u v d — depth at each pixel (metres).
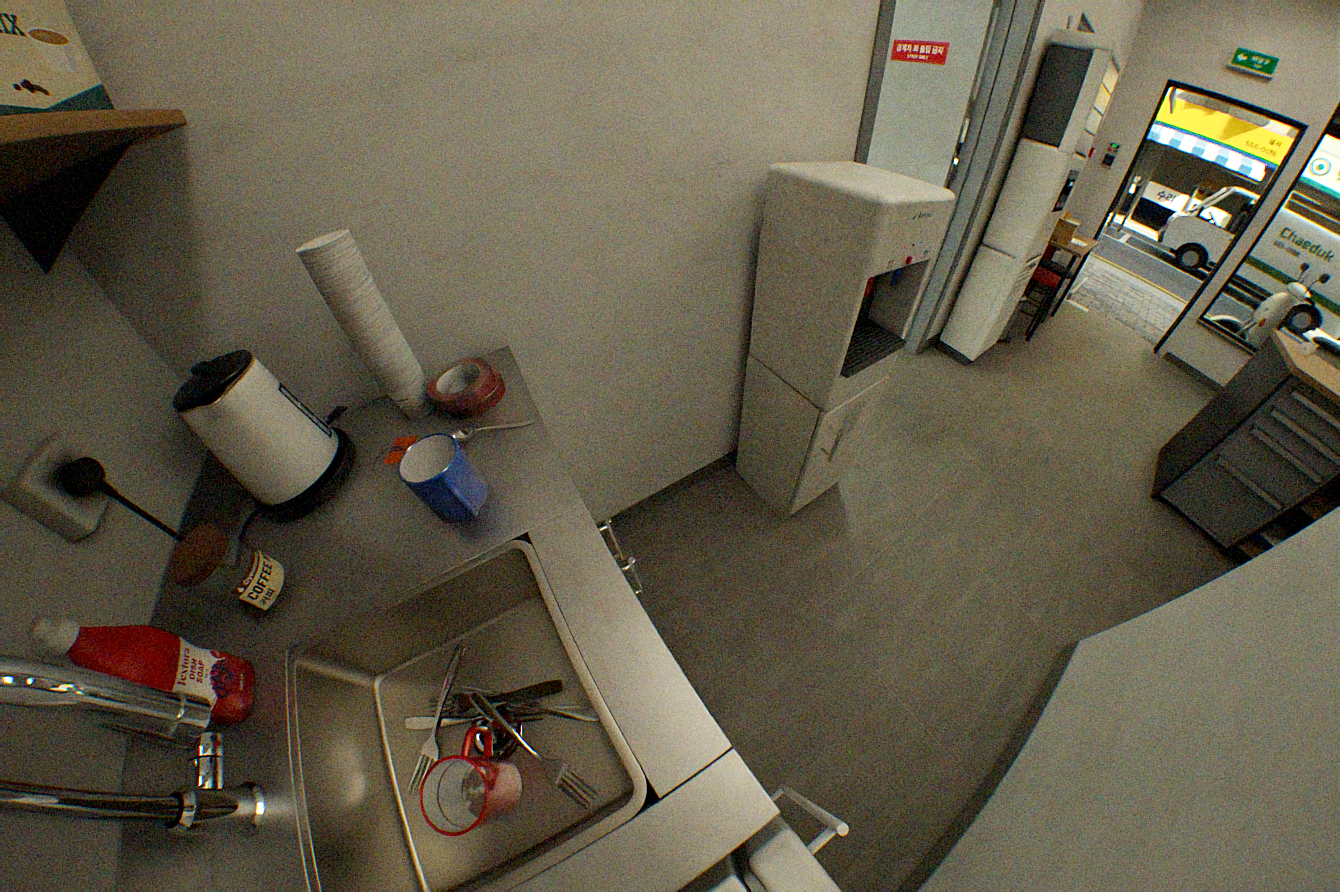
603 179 0.624
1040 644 1.000
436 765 0.280
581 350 0.830
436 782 0.281
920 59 1.317
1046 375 2.100
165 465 0.294
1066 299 3.026
